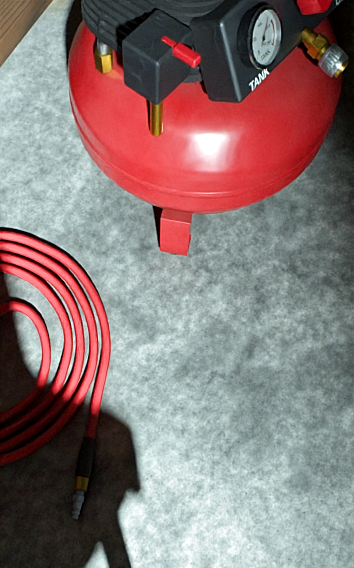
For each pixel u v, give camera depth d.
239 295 0.872
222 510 0.775
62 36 1.029
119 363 0.840
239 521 0.770
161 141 0.702
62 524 0.771
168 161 0.714
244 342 0.848
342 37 1.024
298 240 0.900
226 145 0.697
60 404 0.807
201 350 0.845
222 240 0.901
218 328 0.855
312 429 0.808
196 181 0.727
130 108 0.699
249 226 0.908
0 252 0.884
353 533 0.765
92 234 0.905
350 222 0.909
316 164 0.943
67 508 0.777
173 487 0.785
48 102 0.985
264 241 0.900
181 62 0.593
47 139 0.961
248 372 0.834
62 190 0.931
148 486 0.785
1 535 0.767
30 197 0.927
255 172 0.725
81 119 0.758
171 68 0.585
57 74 1.003
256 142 0.701
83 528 0.769
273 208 0.918
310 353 0.842
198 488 0.784
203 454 0.798
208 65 0.611
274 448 0.800
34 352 0.846
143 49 0.567
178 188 0.744
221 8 0.576
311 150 0.761
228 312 0.863
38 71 1.005
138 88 0.607
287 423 0.811
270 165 0.725
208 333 0.853
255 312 0.863
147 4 0.597
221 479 0.787
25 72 1.005
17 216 0.916
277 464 0.793
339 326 0.855
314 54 0.646
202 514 0.773
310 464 0.793
